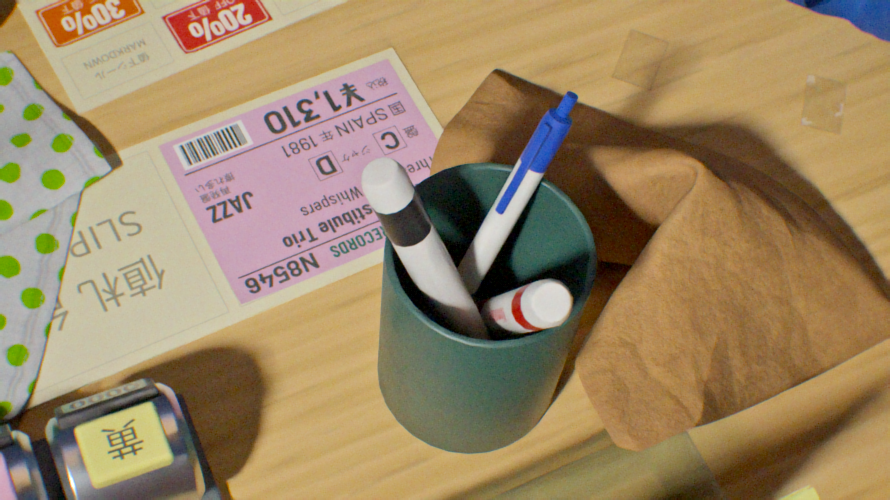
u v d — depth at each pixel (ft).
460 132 2.189
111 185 2.185
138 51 2.296
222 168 2.210
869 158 2.315
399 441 2.042
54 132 2.190
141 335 2.079
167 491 1.836
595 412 2.084
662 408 1.905
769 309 2.013
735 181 2.024
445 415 1.948
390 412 2.060
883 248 2.242
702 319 1.955
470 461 2.037
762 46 2.397
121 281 2.115
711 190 1.967
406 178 1.716
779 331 2.022
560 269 1.968
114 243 2.142
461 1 2.391
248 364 2.077
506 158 2.120
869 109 2.358
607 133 2.210
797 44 2.405
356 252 2.163
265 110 2.262
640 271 1.944
